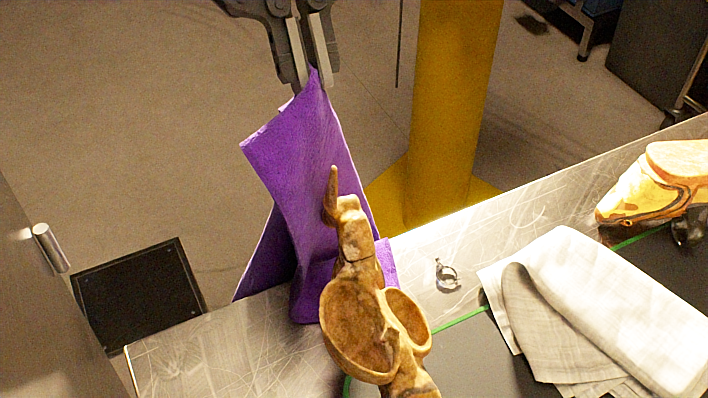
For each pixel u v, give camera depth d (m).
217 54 2.191
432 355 0.407
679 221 0.466
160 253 1.619
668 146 0.471
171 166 1.829
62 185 1.779
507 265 0.414
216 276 1.574
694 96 1.927
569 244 0.434
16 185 1.779
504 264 0.417
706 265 0.454
